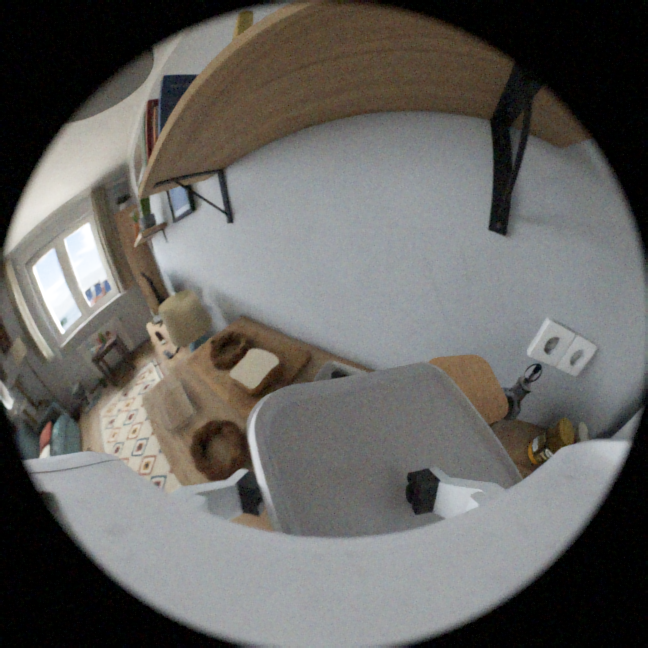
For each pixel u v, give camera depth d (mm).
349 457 79
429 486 50
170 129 79
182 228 644
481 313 236
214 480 241
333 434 88
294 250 386
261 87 69
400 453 85
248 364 433
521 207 115
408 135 146
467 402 121
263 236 410
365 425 97
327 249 341
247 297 619
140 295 1933
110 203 991
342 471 72
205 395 425
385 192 222
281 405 94
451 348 305
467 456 85
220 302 801
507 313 205
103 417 1029
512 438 231
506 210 131
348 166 222
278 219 357
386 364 430
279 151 251
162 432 322
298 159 248
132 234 1166
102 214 919
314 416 95
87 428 815
